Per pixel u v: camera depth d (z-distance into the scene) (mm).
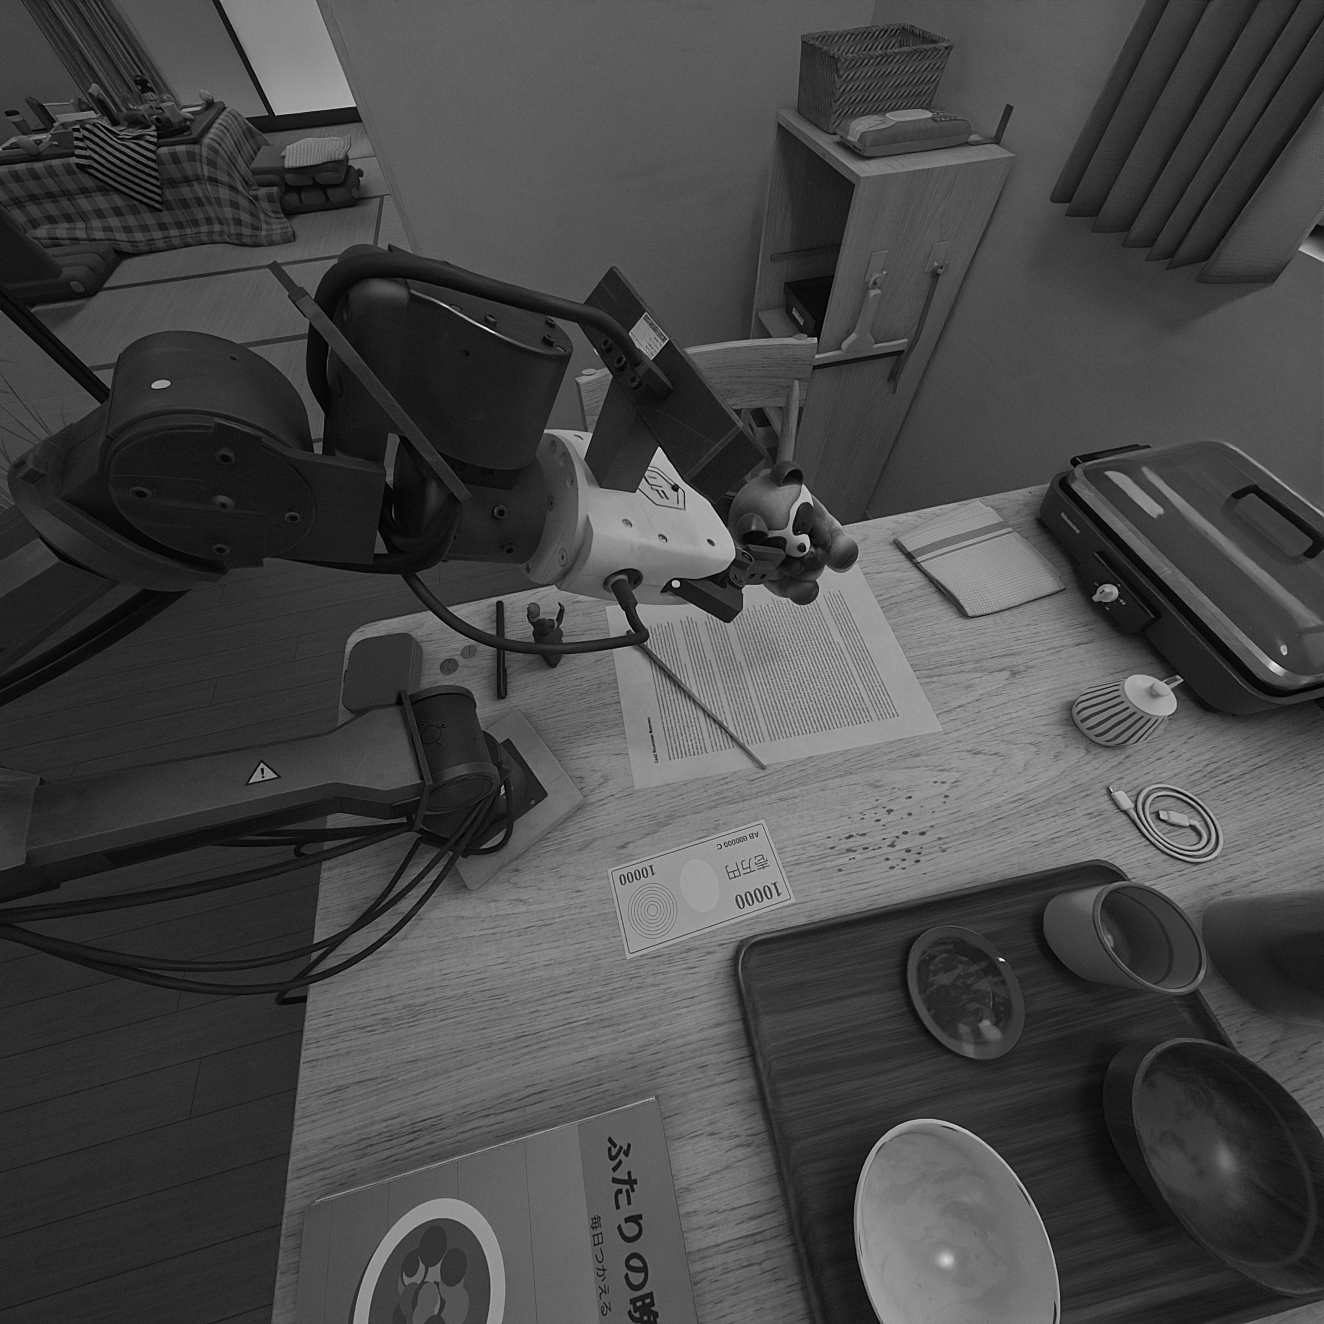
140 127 2794
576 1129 366
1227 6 539
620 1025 410
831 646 589
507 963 435
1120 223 698
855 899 451
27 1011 1018
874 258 951
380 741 357
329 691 1379
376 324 149
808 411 1212
